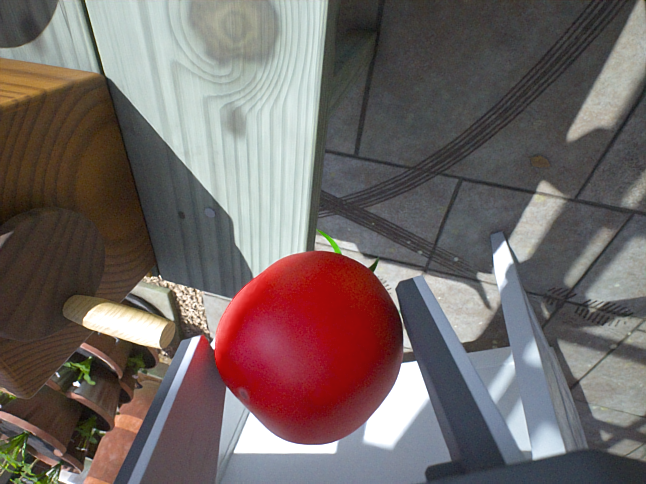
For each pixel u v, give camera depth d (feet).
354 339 0.301
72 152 0.604
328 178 3.481
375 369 0.304
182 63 0.591
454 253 3.642
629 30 2.229
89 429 4.377
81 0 0.575
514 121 2.740
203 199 0.765
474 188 3.160
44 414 3.880
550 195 3.043
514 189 3.091
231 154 0.677
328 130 3.188
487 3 2.343
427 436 3.220
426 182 3.249
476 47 2.511
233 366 0.316
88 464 10.664
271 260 0.826
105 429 4.718
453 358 0.243
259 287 0.333
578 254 3.286
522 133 2.778
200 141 0.677
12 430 4.085
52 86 0.553
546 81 2.519
